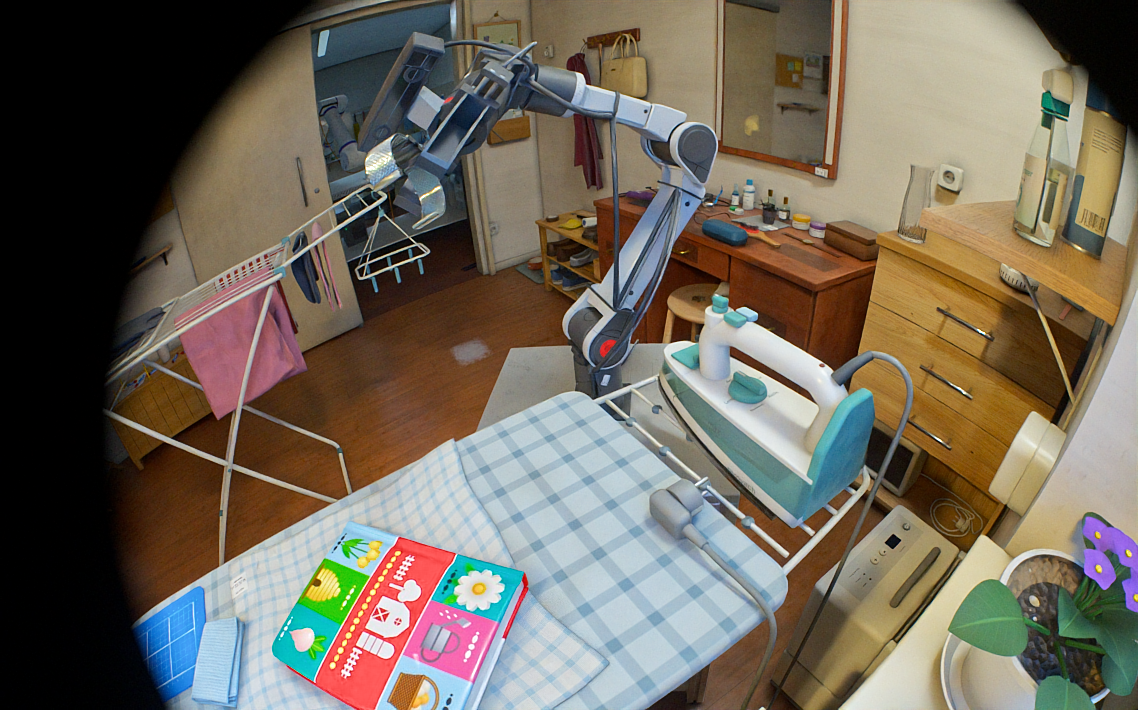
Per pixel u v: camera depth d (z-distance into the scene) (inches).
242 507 62.05
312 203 82.51
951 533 56.33
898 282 45.75
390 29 132.98
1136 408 7.77
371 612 13.74
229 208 67.88
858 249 53.44
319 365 94.65
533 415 23.38
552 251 105.48
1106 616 6.37
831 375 16.59
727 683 46.76
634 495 19.60
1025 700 6.95
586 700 13.36
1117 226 29.68
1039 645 7.48
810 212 62.63
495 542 17.65
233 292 40.36
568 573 16.84
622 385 28.87
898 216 52.11
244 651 12.75
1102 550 6.43
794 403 20.34
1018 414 39.84
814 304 50.05
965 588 11.73
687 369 22.17
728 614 15.63
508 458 21.16
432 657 12.81
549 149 109.42
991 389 41.58
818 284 47.87
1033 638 7.63
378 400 83.41
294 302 91.75
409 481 19.90
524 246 128.93
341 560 15.20
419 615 13.87
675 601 16.04
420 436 75.55
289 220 80.61
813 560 58.14
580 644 14.70
